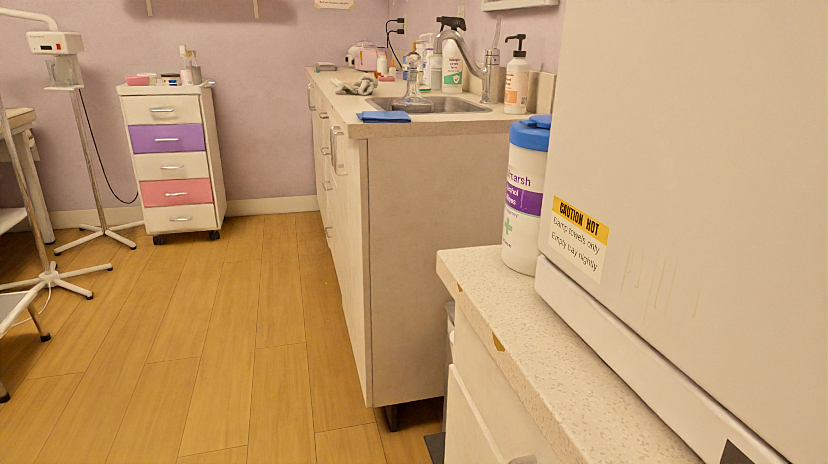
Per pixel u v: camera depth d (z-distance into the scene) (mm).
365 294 1217
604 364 422
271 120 2869
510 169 563
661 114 319
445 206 1183
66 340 1787
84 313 1958
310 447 1342
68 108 2590
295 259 2450
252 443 1352
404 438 1376
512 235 576
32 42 2133
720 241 283
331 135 1368
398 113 1147
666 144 317
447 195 1174
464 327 643
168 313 1967
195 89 2323
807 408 241
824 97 222
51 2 2411
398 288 1232
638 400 381
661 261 330
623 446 338
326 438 1373
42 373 1615
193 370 1639
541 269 502
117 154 2728
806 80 229
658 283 334
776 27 241
